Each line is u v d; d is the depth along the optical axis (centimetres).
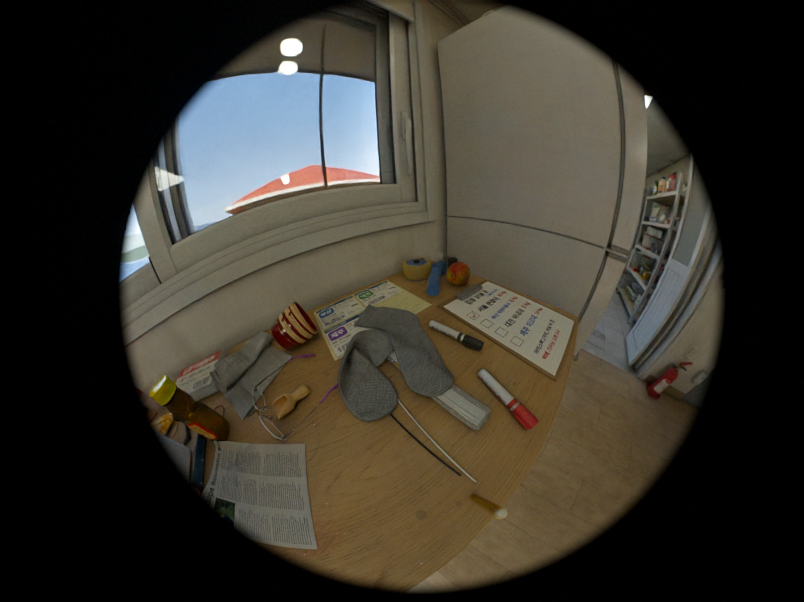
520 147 33.2
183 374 12.2
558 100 16.8
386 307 42.1
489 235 56.2
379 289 51.6
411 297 46.8
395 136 42.2
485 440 15.6
